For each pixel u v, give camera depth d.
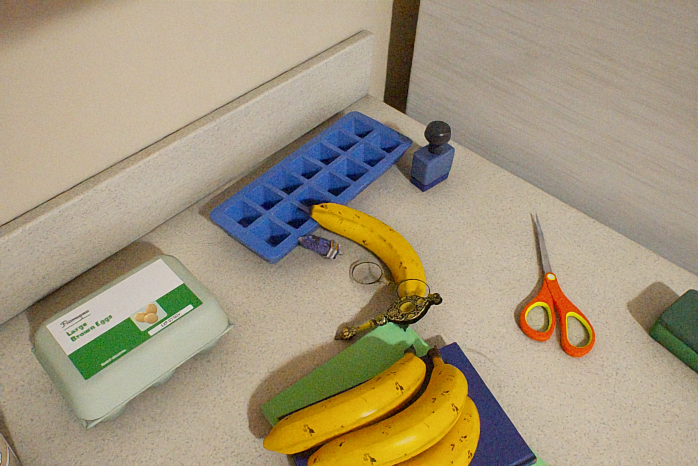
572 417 0.566
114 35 0.557
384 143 0.799
